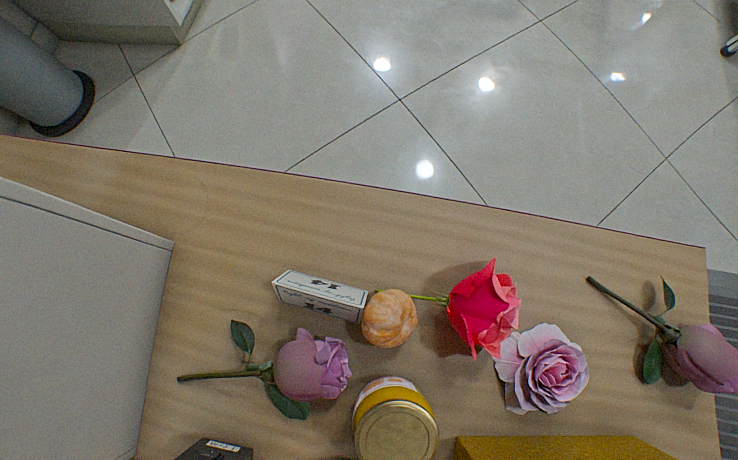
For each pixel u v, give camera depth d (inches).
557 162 35.56
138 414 13.45
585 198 34.62
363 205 15.83
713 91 37.71
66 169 16.56
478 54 38.81
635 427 13.29
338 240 15.49
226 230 15.66
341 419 13.78
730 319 31.13
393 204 15.82
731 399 29.38
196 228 15.70
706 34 39.75
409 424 10.01
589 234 15.37
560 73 38.20
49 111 34.46
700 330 12.62
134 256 12.63
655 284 14.74
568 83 37.88
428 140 36.21
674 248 15.12
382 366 14.27
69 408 9.69
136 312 13.06
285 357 12.54
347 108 37.17
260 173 16.24
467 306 12.78
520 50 38.93
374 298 13.18
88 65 39.73
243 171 16.28
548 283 14.91
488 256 15.23
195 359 14.37
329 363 12.34
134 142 36.85
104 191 16.21
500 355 13.05
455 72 38.13
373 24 39.84
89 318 10.38
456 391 13.96
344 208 15.81
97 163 16.58
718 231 33.53
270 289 15.05
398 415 10.08
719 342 12.11
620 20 40.33
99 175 16.42
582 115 36.89
